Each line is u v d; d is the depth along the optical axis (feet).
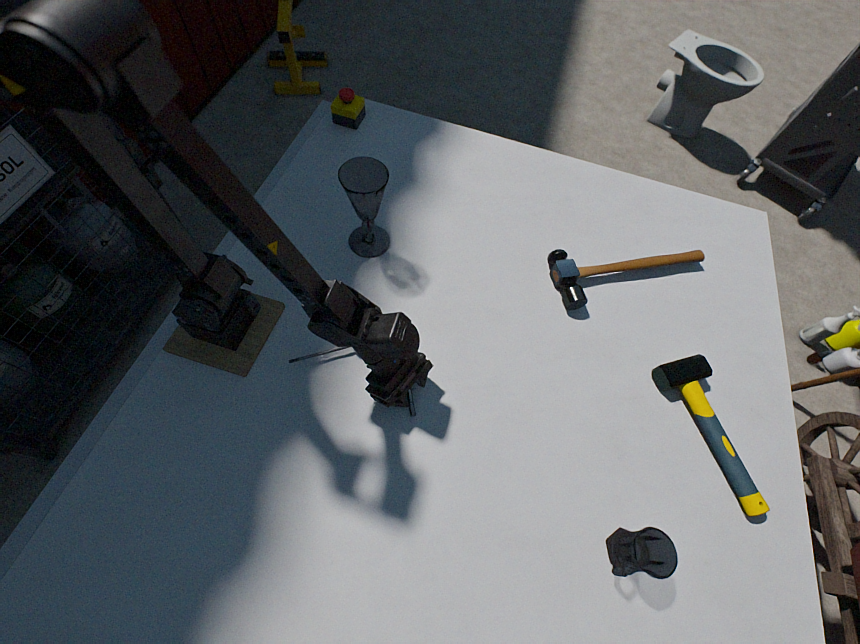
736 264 3.360
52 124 1.313
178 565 2.049
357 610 2.036
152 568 2.033
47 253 5.175
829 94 6.063
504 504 2.332
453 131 3.778
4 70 1.018
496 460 2.441
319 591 2.057
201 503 2.185
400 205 3.297
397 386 2.310
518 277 3.081
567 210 3.455
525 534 2.270
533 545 2.249
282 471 2.297
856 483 4.197
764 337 3.049
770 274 3.347
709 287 3.219
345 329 2.037
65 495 2.140
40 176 3.347
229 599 2.006
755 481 2.537
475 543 2.225
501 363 2.738
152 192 1.620
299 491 2.258
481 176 3.542
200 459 2.284
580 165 3.734
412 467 2.375
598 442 2.553
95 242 4.540
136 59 1.063
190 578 2.029
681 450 2.582
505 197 3.454
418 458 2.402
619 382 2.759
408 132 3.711
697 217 3.571
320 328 2.007
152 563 2.042
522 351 2.795
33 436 4.133
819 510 4.040
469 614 2.074
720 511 2.432
